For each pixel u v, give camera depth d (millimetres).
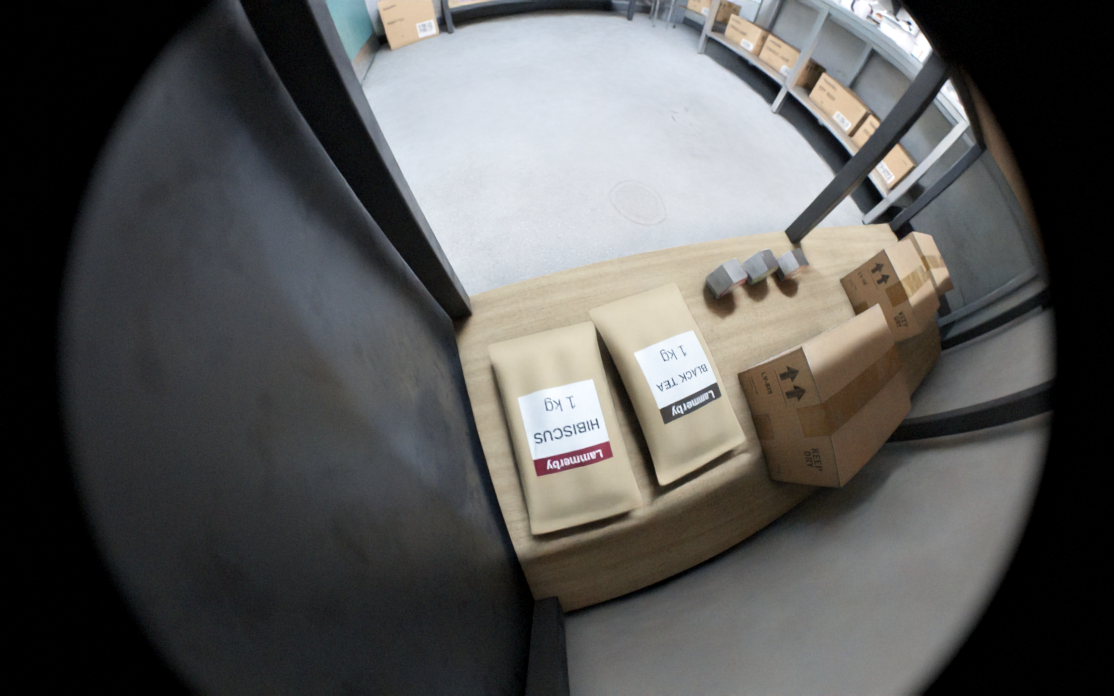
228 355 78
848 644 103
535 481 399
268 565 62
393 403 238
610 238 791
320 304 160
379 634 98
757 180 897
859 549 227
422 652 118
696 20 1476
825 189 425
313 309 151
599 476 394
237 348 84
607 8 1583
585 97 1003
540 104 980
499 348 471
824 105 821
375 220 250
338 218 196
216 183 64
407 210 256
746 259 571
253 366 93
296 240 138
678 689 173
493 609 260
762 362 465
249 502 68
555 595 404
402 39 1280
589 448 395
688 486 454
